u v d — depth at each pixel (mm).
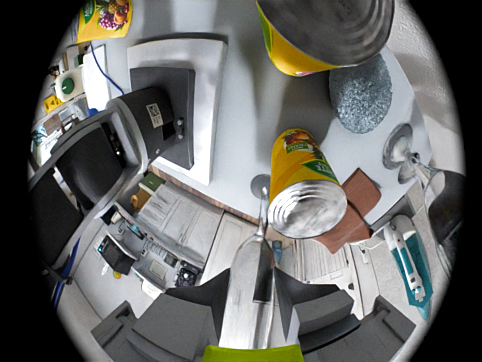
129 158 101
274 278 97
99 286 665
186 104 125
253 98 136
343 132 126
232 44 101
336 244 213
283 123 146
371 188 147
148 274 1243
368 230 217
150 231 1219
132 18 63
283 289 66
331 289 50
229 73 122
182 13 76
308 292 54
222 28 90
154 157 128
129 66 104
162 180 1881
